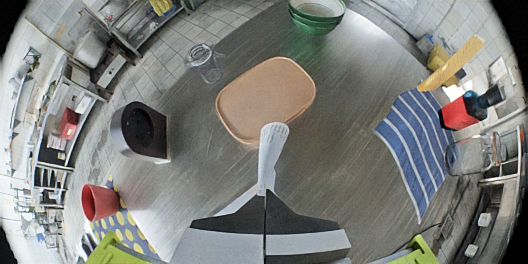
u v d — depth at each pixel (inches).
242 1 61.61
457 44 25.40
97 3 31.81
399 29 48.69
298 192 11.83
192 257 2.10
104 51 45.90
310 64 13.88
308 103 10.52
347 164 11.73
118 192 13.93
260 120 10.77
